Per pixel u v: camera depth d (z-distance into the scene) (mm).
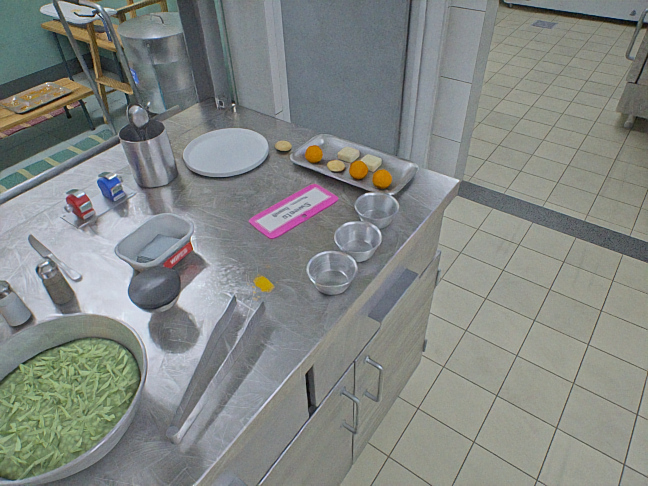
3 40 3374
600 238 2225
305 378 846
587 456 1490
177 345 761
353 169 1060
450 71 2141
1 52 3392
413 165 1088
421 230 974
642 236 2225
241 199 1045
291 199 1034
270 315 800
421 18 2010
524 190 2519
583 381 1682
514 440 1534
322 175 1104
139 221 999
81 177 1130
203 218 1000
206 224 985
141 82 2530
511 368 1729
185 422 643
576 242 2210
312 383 852
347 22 2189
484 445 1525
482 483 1440
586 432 1547
